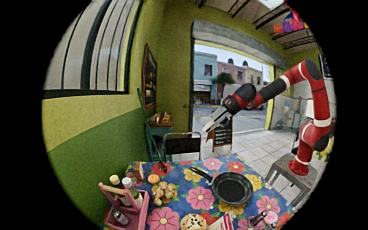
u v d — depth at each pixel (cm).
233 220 17.8
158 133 120.9
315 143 18.8
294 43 187.5
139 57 83.7
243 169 45.7
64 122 14.1
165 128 121.3
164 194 31.3
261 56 213.3
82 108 23.2
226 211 22.4
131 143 72.1
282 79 34.7
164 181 39.1
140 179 36.7
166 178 41.3
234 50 221.1
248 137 248.1
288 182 68.4
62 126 13.0
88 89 29.6
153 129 118.6
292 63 280.6
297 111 241.4
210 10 177.8
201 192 33.3
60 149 10.6
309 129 26.0
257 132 282.2
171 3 155.3
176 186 36.7
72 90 19.7
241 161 53.6
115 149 46.3
